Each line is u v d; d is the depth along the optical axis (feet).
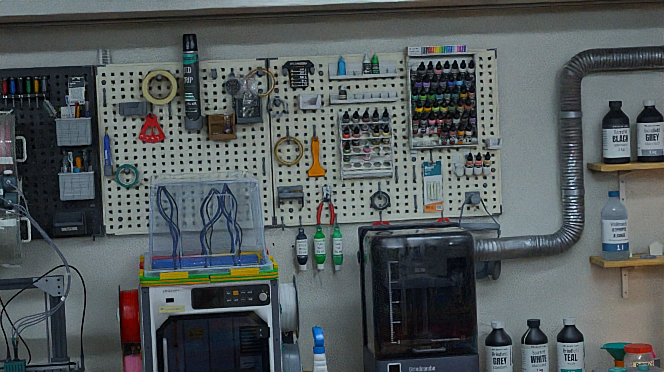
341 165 17.126
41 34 16.863
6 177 16.053
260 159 17.145
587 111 17.590
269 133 17.137
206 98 17.034
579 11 17.501
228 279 15.359
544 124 17.545
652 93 17.659
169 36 17.015
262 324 15.457
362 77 17.096
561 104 17.314
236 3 15.492
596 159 17.640
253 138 17.121
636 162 17.345
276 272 15.447
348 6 16.375
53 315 16.098
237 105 16.820
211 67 17.017
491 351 17.093
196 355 16.749
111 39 16.949
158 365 15.371
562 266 17.681
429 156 17.352
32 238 16.930
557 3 17.425
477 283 17.585
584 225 17.415
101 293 17.125
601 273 17.737
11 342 17.053
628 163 17.236
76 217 16.859
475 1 16.470
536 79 17.500
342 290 17.420
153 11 15.546
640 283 17.796
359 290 17.441
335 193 17.336
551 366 17.747
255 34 17.118
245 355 16.808
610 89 17.602
